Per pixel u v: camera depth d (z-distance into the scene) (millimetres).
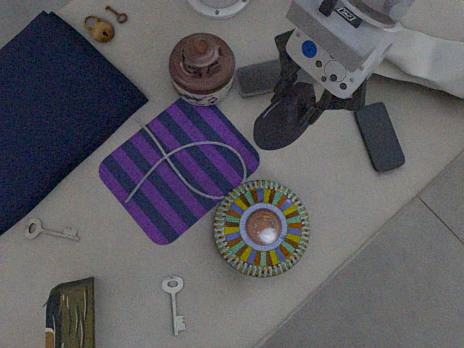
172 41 770
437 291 1298
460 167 1373
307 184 722
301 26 422
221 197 711
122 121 736
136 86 753
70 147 709
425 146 741
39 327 676
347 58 407
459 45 680
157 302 683
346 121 744
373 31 443
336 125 742
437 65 690
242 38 773
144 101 744
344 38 399
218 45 663
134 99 732
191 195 715
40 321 677
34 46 744
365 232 718
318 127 741
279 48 538
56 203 712
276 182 663
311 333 1272
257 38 773
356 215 717
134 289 686
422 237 1329
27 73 735
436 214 1343
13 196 692
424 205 1349
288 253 624
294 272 699
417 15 784
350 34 403
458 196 1355
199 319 680
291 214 634
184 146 727
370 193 724
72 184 718
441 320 1282
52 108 725
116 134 736
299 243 629
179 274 691
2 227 690
